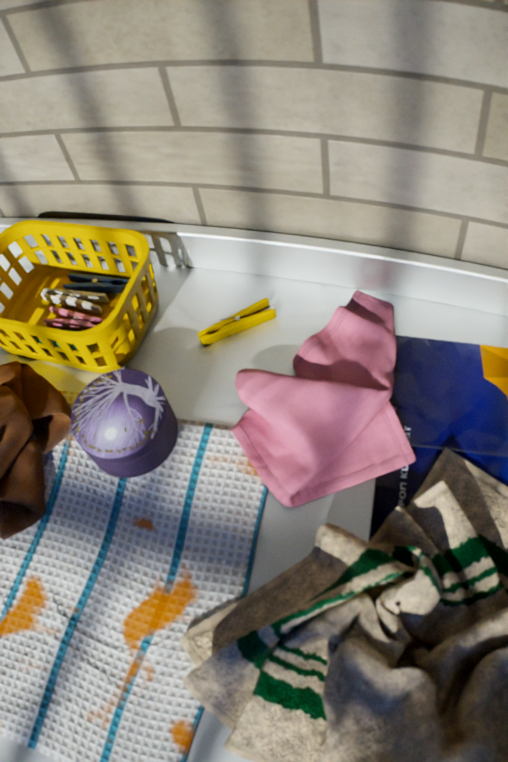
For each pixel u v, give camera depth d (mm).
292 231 512
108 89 415
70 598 464
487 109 327
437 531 411
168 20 342
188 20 339
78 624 453
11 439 514
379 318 508
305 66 350
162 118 431
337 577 399
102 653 440
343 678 356
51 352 533
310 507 458
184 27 345
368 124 379
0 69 414
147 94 411
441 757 292
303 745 379
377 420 469
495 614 358
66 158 502
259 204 493
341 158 417
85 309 575
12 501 494
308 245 503
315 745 378
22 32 374
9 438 515
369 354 487
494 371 471
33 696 434
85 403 485
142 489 491
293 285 549
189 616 439
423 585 362
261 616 425
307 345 502
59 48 384
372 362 481
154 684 422
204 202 511
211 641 423
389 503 445
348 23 307
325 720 383
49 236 564
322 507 456
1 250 559
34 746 416
